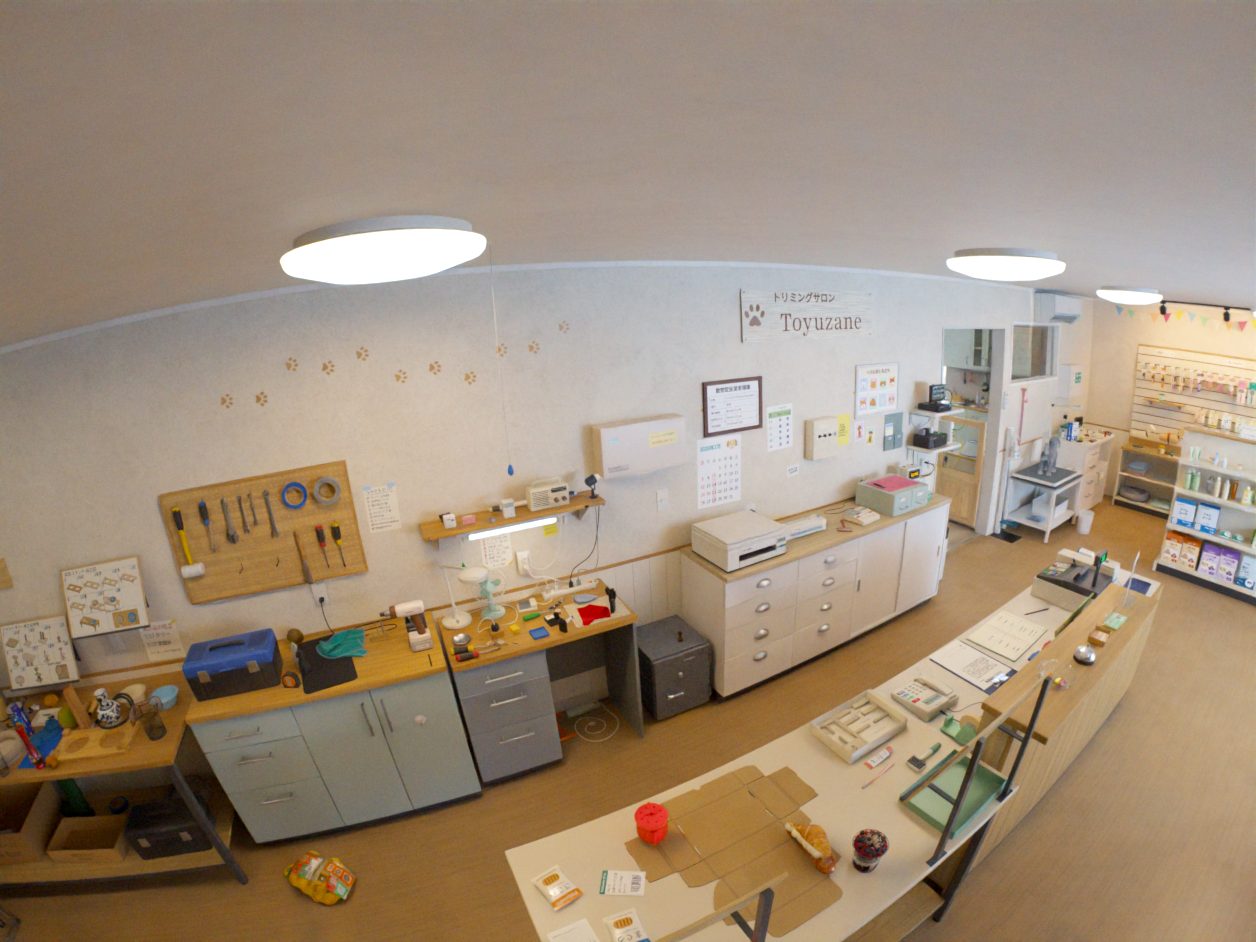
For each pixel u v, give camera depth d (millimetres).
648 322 2740
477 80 488
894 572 3477
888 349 3591
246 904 1592
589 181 992
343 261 1090
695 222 1549
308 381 2087
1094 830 1680
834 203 1245
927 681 1849
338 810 2014
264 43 318
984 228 1449
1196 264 1474
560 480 2577
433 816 2238
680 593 3211
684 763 2577
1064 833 1724
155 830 1547
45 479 1581
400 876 1885
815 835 1219
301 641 2209
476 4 341
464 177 867
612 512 2888
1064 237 1423
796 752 1615
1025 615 2231
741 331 3003
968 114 568
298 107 458
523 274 2406
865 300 3376
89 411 1645
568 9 367
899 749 1554
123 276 996
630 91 561
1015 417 4681
